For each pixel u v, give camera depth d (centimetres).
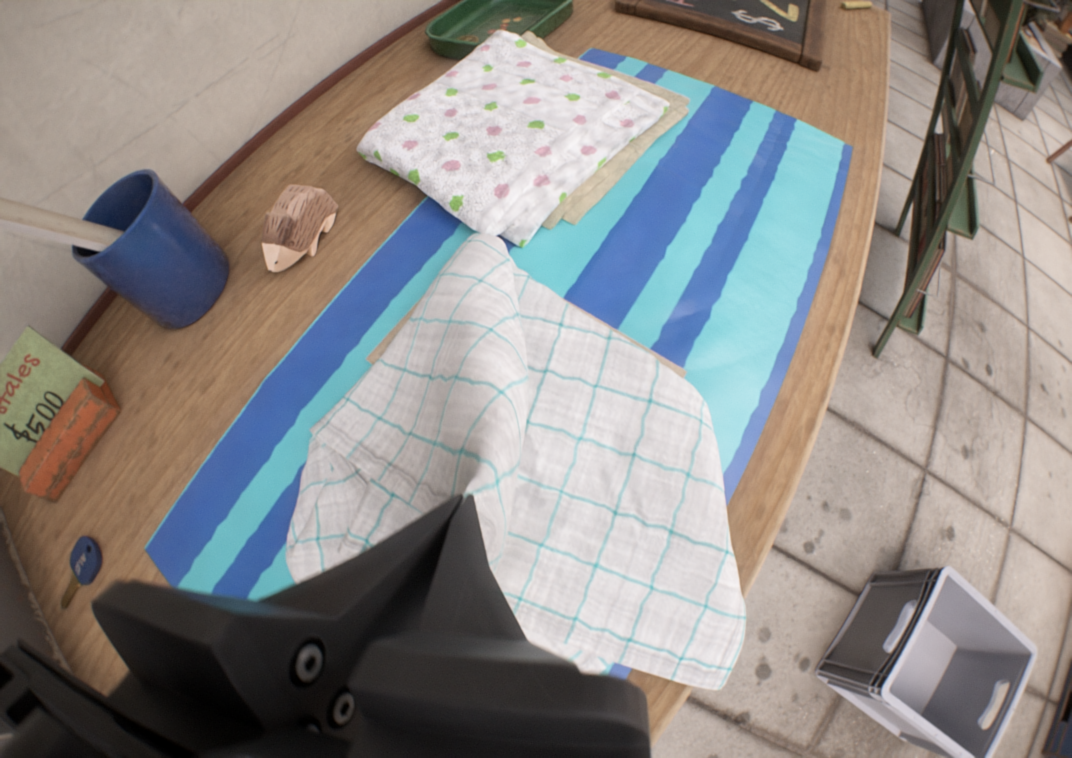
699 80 34.0
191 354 27.1
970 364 103.1
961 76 63.9
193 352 27.2
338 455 21.6
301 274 28.7
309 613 6.3
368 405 21.7
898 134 148.0
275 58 32.8
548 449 21.1
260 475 23.0
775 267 25.2
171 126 28.5
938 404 100.2
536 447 21.2
